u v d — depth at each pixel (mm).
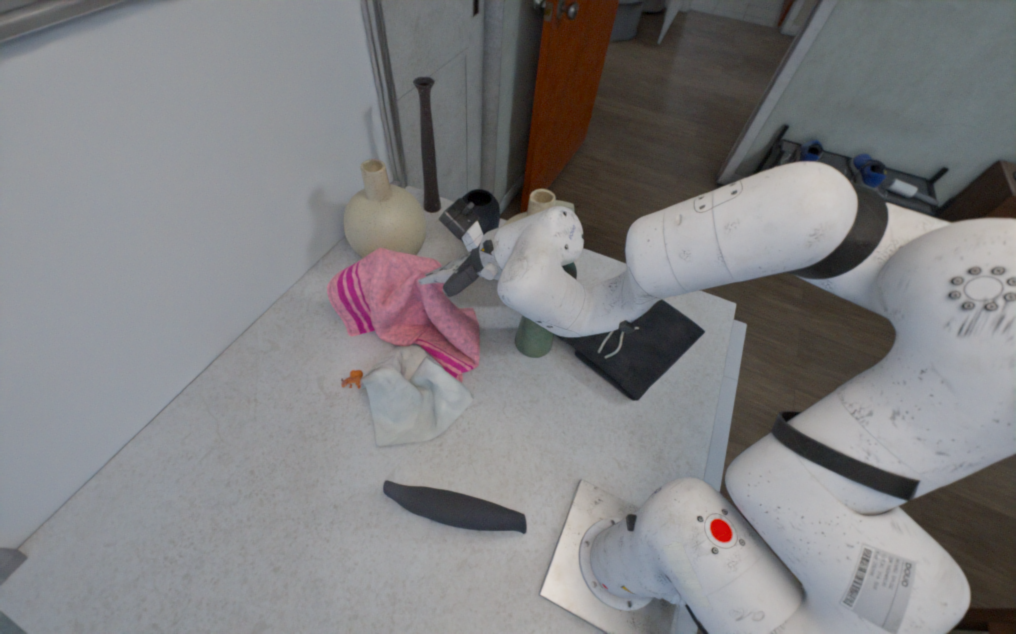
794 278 2078
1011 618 1036
